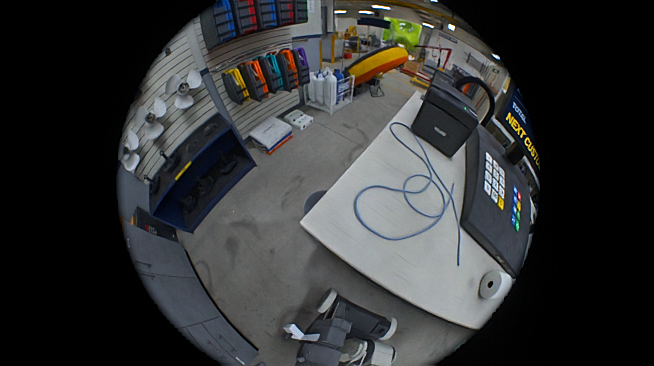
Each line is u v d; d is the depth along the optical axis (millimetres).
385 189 234
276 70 916
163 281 331
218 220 1116
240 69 787
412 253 177
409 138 302
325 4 1775
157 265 371
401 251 181
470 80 495
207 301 591
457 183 238
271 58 814
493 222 150
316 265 967
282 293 839
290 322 710
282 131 1460
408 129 320
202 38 402
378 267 171
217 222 1105
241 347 394
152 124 427
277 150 1540
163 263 448
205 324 365
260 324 668
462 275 142
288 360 480
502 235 131
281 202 1229
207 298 621
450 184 237
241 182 1333
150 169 603
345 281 900
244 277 877
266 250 1012
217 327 428
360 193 226
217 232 1054
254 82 836
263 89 945
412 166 259
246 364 249
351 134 1660
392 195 228
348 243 191
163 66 280
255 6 335
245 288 827
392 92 2400
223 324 502
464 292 122
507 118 128
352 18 7744
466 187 222
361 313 630
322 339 175
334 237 196
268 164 1442
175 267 554
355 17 7503
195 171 1139
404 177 246
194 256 894
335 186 237
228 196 1250
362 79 1735
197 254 911
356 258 180
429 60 3655
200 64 583
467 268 146
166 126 620
